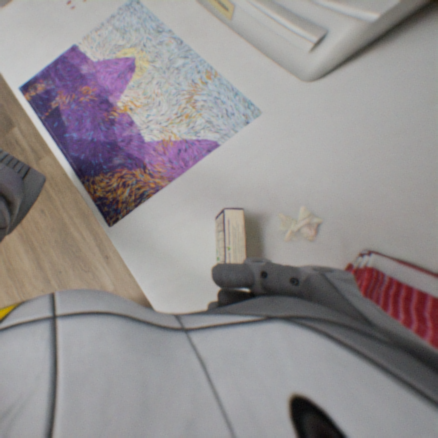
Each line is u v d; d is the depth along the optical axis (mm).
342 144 384
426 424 53
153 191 420
